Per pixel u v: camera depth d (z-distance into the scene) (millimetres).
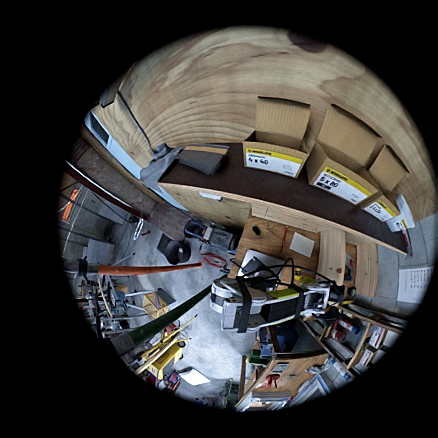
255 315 137
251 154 151
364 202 127
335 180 124
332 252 394
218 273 1219
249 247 557
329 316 133
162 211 1677
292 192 154
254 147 136
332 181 129
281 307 133
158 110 112
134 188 1114
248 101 122
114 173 572
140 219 1643
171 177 192
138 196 1264
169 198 1234
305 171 180
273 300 132
